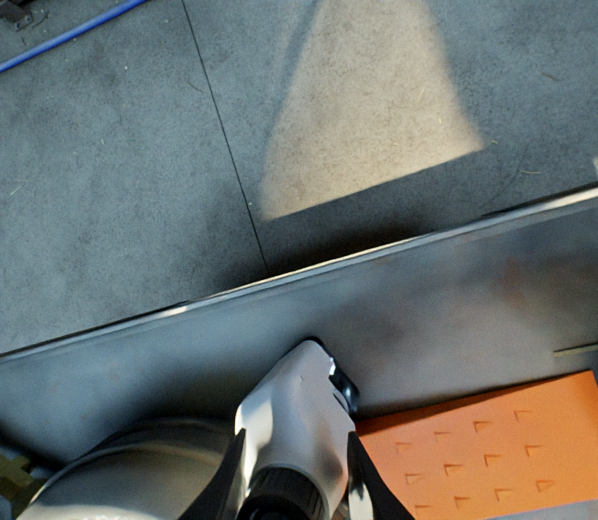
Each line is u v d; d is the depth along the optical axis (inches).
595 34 31.21
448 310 8.05
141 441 7.69
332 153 37.43
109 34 43.61
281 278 8.46
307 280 8.79
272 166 39.14
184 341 9.80
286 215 38.99
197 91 41.00
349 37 36.47
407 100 35.33
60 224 46.79
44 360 11.09
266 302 9.15
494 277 7.79
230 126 40.17
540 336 7.61
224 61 40.00
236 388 9.47
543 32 32.18
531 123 32.73
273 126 38.91
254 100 39.32
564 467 7.42
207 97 40.72
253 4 38.86
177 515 6.36
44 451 11.25
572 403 7.40
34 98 46.94
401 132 35.61
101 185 44.90
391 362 8.42
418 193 35.46
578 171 31.98
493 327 7.84
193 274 42.19
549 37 32.08
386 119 35.91
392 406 8.46
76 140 45.55
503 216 7.20
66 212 46.46
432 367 8.20
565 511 7.64
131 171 43.70
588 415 7.37
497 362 7.85
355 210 37.09
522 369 7.73
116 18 43.26
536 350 7.64
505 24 32.91
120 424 10.47
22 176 48.04
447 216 34.89
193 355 9.75
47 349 10.37
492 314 7.83
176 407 9.96
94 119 44.72
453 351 8.07
